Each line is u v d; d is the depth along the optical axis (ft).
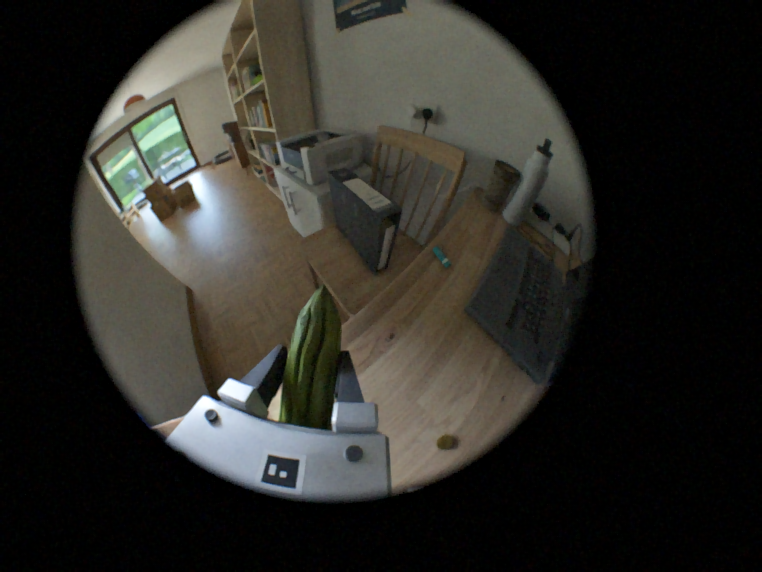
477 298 0.698
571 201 0.651
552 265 0.671
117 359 0.643
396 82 1.747
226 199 6.824
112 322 0.854
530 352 0.395
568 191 0.656
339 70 2.274
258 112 3.802
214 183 8.572
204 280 3.853
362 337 0.720
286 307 3.300
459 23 0.584
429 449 0.293
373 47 1.551
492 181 1.125
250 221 5.431
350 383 0.215
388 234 1.594
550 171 0.787
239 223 5.427
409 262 2.080
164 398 0.933
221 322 3.050
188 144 10.393
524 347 0.430
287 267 4.011
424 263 0.967
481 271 0.858
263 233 4.939
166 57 2.653
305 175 2.638
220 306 3.326
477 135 1.368
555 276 0.605
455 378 0.500
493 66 0.705
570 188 0.623
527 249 0.832
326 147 2.373
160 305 2.106
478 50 0.695
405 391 0.516
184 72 5.235
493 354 0.513
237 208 6.133
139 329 1.298
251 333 2.908
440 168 2.051
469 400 0.403
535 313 0.516
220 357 2.504
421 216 2.802
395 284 0.896
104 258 1.092
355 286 1.932
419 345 0.651
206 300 3.429
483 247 0.984
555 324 0.408
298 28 1.890
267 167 5.901
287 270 3.951
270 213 5.617
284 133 3.429
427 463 0.242
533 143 0.837
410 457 0.287
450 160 1.405
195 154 11.304
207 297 3.489
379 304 0.828
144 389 0.748
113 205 7.119
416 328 0.712
